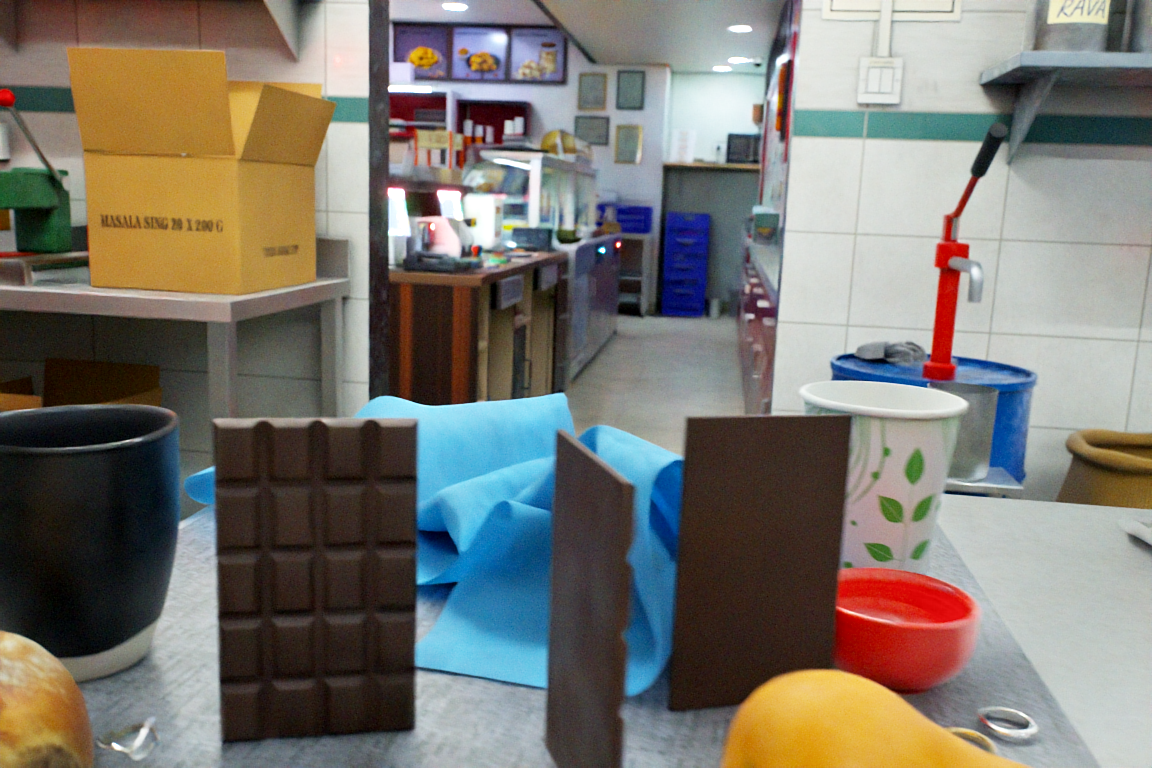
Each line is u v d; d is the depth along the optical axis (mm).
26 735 300
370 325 2412
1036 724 409
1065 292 2167
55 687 320
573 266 5381
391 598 371
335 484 362
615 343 7599
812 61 2157
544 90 9521
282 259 2059
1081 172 2121
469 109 9640
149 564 410
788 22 5914
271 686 371
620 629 300
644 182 9541
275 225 2018
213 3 2315
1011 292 2182
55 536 383
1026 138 2125
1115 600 550
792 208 2215
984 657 468
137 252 1903
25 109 2423
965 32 2105
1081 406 2204
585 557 326
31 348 2531
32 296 1850
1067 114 2106
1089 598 551
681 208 10094
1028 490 2251
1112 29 2067
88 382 2403
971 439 1669
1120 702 434
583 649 330
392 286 3501
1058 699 435
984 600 537
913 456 475
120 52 1805
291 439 353
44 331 2518
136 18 2346
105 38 2365
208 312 1808
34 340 2526
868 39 2134
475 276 3455
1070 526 678
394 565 369
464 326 3490
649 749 378
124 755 361
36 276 2093
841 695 282
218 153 1843
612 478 300
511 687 421
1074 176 2125
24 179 2203
